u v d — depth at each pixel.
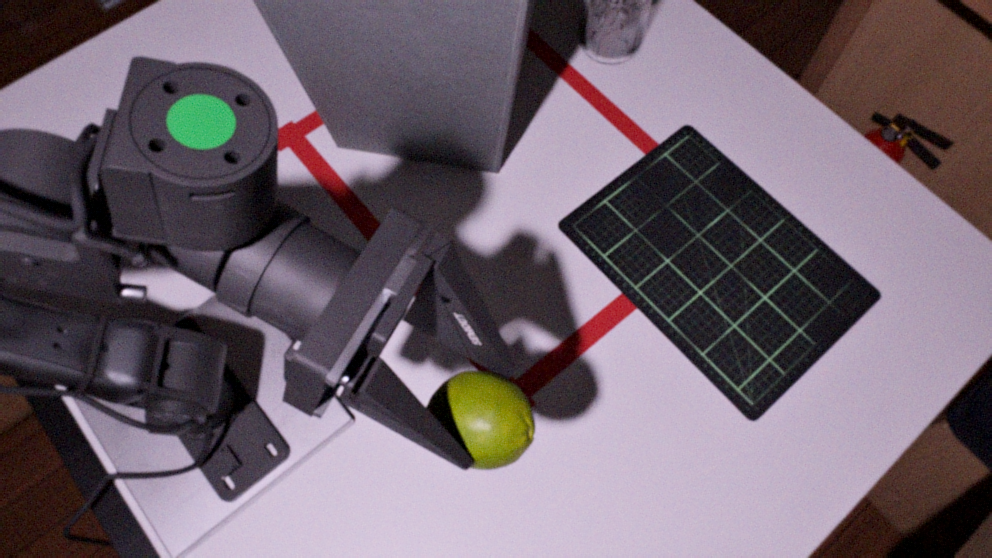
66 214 0.329
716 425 0.735
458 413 0.405
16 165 0.323
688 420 0.737
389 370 0.347
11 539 1.439
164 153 0.283
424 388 0.747
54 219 0.296
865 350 0.771
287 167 0.855
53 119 0.880
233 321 0.756
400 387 0.353
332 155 0.863
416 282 0.361
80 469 0.711
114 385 0.552
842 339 0.775
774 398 0.745
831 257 0.813
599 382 0.752
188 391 0.584
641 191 0.845
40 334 0.524
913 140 1.333
